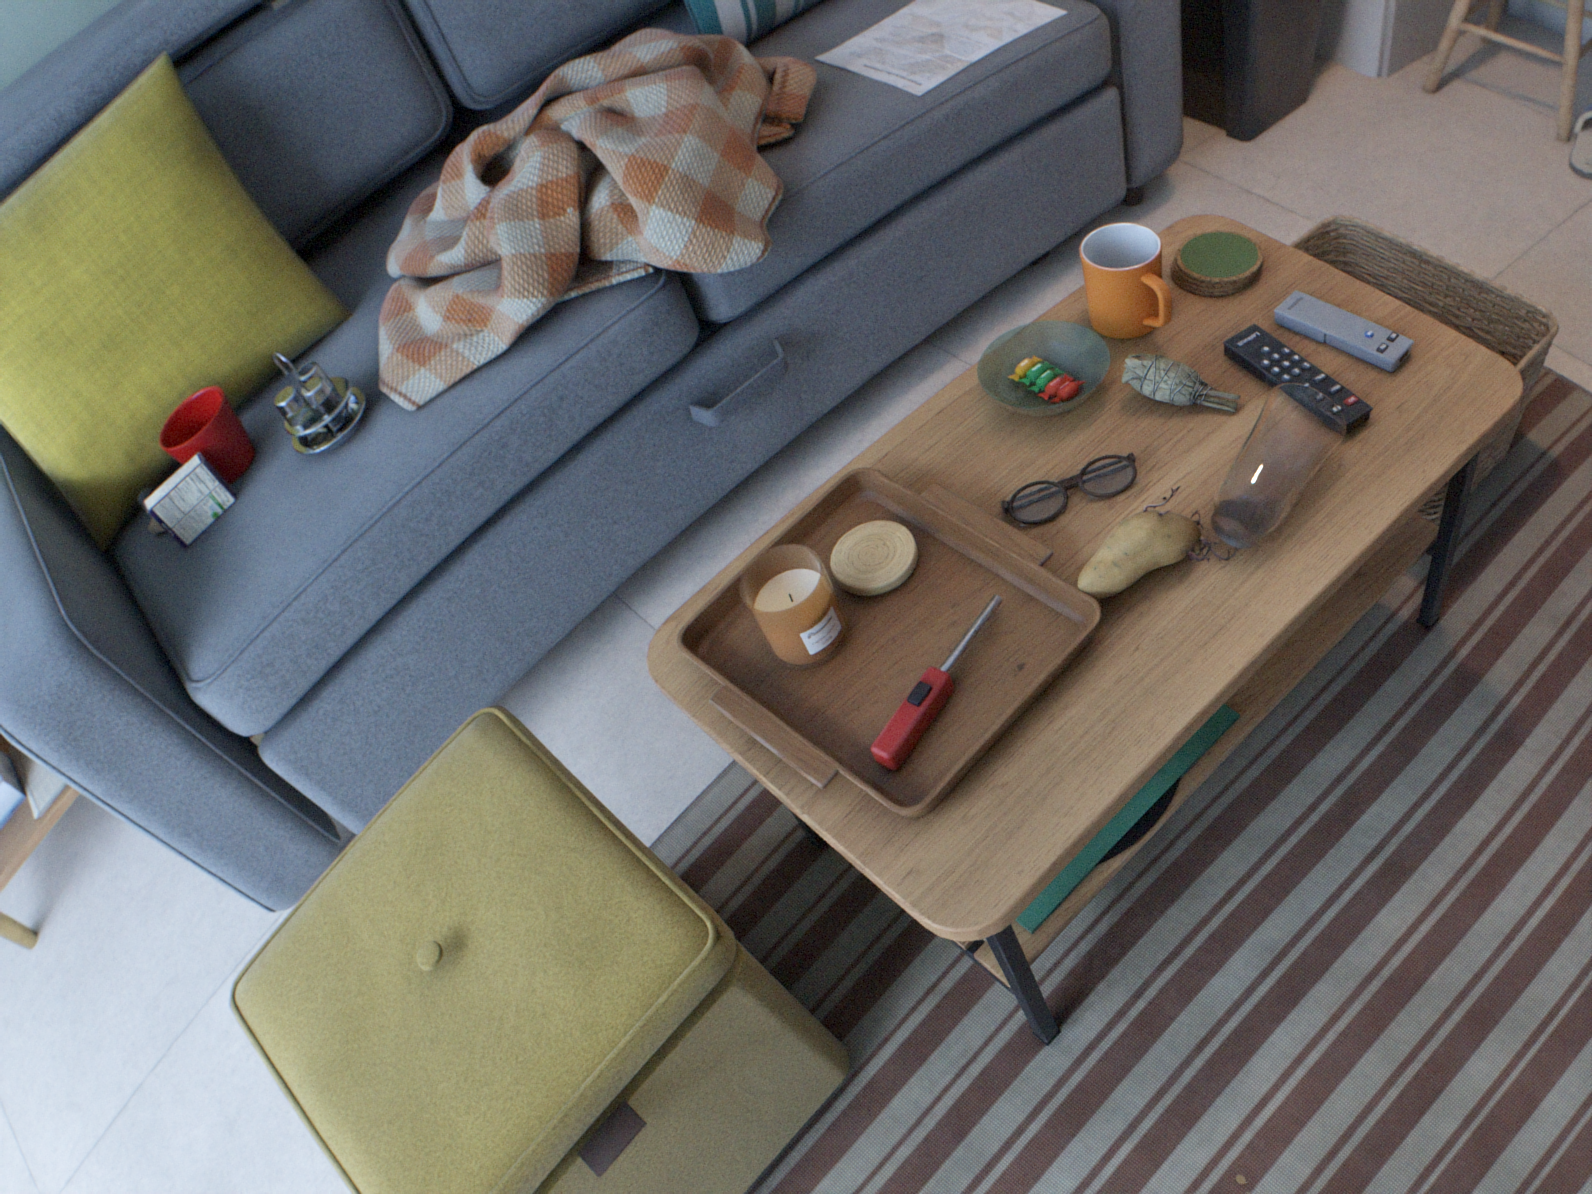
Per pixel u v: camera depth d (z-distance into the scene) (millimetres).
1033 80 1380
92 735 888
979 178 1445
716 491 1455
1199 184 1861
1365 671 1472
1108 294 1080
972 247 1526
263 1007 862
